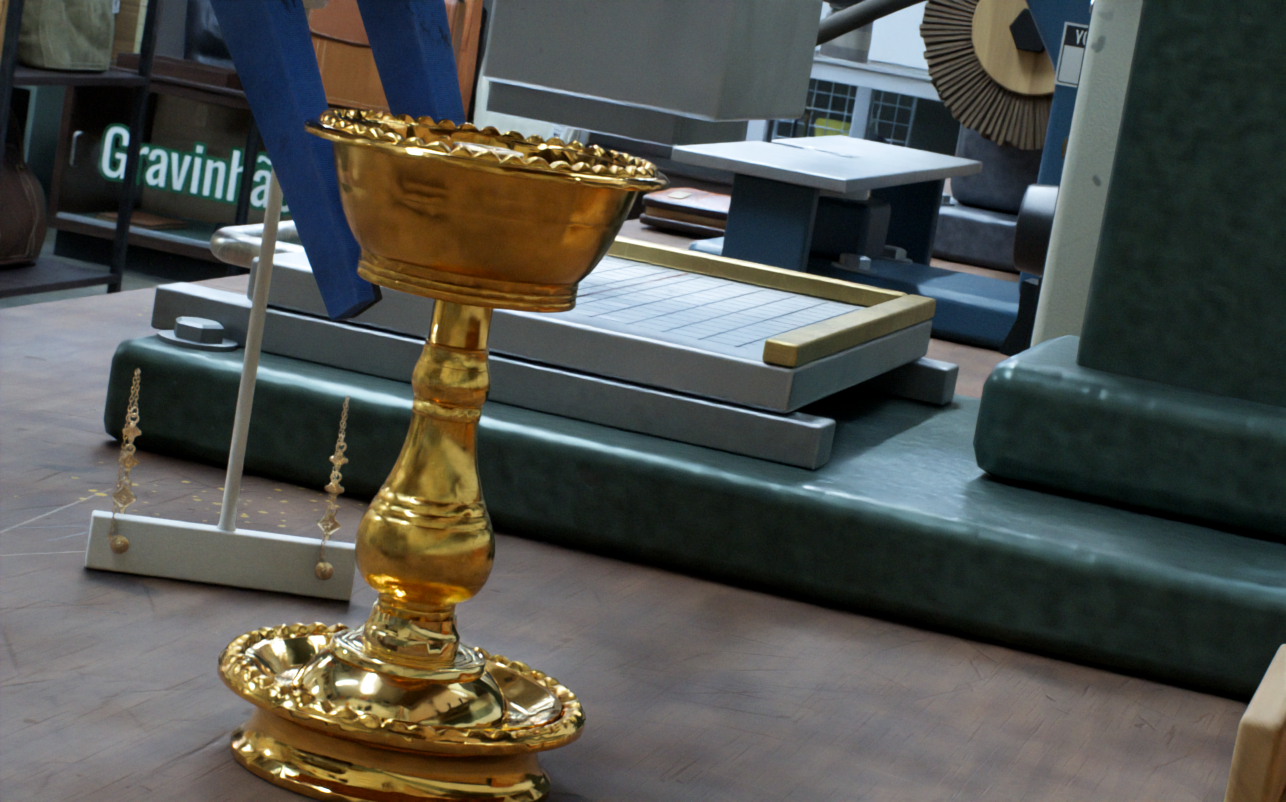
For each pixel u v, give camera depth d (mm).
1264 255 792
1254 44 788
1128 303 803
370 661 534
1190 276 798
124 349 797
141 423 796
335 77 7451
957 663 711
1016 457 795
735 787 575
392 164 511
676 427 779
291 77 552
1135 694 710
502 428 768
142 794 510
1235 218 793
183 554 661
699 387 779
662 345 781
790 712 639
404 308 800
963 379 1223
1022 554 732
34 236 6373
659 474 756
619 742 593
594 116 832
